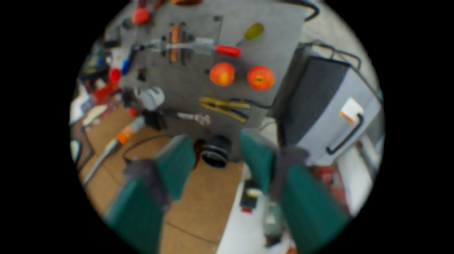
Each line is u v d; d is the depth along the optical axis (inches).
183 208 14.79
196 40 9.28
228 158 16.22
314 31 20.35
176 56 10.83
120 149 18.71
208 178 20.55
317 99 12.11
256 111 13.51
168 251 7.71
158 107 19.16
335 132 10.98
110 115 25.06
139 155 19.72
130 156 18.64
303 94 16.85
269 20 6.49
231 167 23.59
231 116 14.09
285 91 22.65
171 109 18.25
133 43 10.85
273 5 5.25
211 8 6.79
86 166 10.61
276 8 5.38
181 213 13.97
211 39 8.93
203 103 13.96
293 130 17.44
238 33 8.24
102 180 11.40
